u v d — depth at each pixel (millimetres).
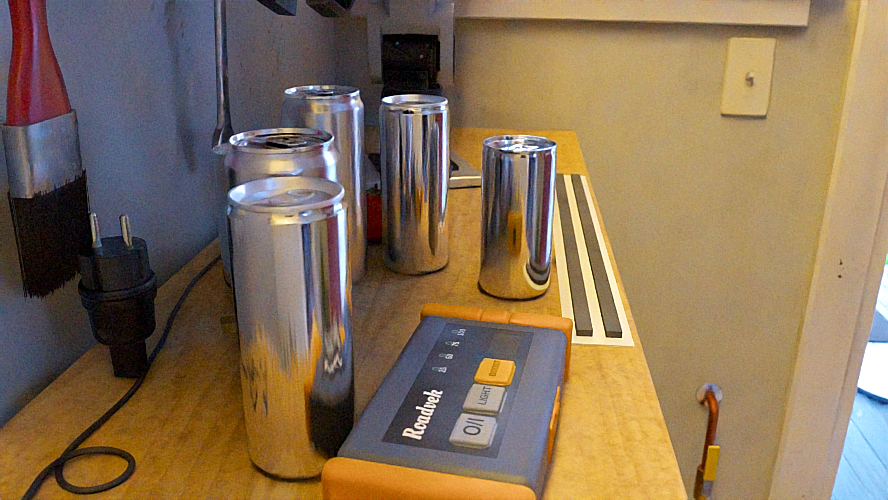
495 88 1150
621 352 476
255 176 360
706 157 1155
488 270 547
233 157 368
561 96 1145
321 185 346
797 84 1105
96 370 447
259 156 359
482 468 305
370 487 300
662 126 1146
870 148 1110
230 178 370
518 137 556
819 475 1313
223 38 628
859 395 2147
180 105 636
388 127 557
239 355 340
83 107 491
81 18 483
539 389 364
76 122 414
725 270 1214
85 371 446
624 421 403
